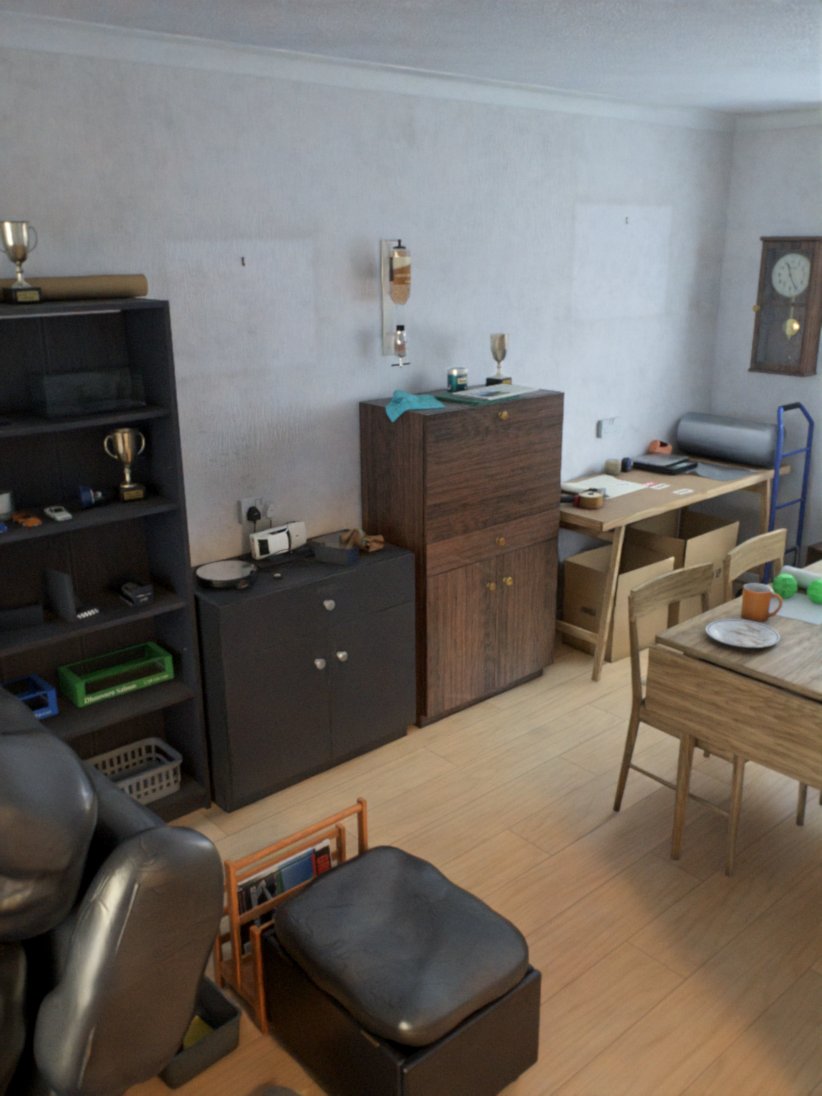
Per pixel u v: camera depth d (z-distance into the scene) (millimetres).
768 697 2470
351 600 3285
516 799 3281
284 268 3271
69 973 1352
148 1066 1416
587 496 4036
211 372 3178
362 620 3341
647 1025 2338
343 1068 2049
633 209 4423
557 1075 2201
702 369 5104
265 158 3129
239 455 3323
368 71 3279
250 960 2382
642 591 2980
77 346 2845
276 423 3394
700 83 3729
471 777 3416
